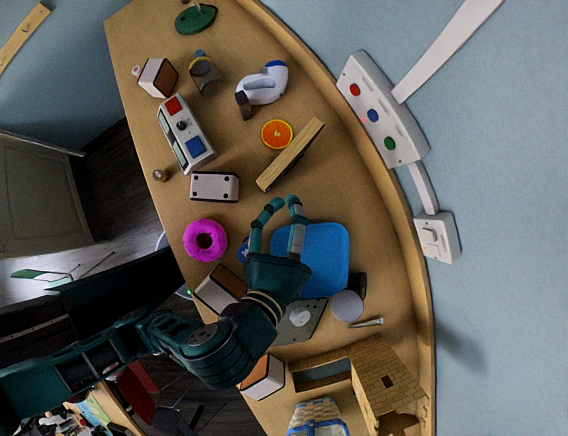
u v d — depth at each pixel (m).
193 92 0.557
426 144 0.188
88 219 1.535
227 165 0.490
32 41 0.721
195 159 0.463
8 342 0.221
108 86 1.280
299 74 0.466
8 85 0.844
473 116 0.094
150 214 1.542
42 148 1.451
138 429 0.530
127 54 0.686
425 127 0.186
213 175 0.405
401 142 0.222
